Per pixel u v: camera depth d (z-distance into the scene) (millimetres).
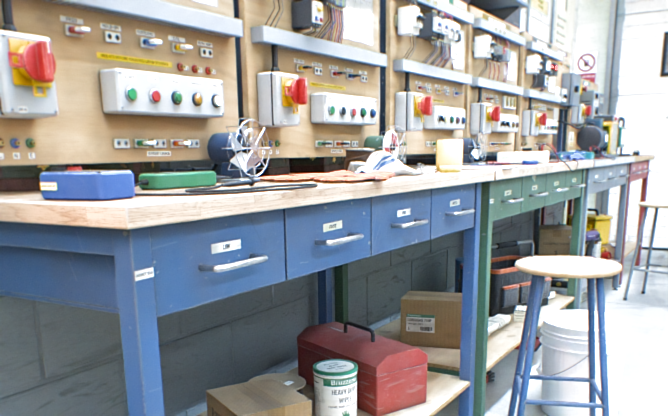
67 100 1249
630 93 6250
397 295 3164
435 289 3546
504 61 3197
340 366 1864
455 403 2643
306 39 1796
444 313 2596
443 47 2476
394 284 3123
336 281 2585
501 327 2883
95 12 1279
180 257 1039
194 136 1538
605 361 2016
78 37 1254
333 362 1901
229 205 1068
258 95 1706
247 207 1107
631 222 6473
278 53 1766
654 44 6067
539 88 3807
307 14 1767
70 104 1255
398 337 2790
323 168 2117
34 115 1129
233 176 1540
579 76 4486
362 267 2844
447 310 2590
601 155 3753
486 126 2959
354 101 2020
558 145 4672
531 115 3564
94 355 1704
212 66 1563
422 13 2453
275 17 1670
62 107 1242
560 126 4639
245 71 1670
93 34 1281
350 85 2086
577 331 2348
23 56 1068
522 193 2527
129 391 1013
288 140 1845
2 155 1153
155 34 1409
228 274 1140
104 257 1040
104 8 1250
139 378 995
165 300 1022
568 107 4492
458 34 2605
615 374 2394
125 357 1002
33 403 1570
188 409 2028
